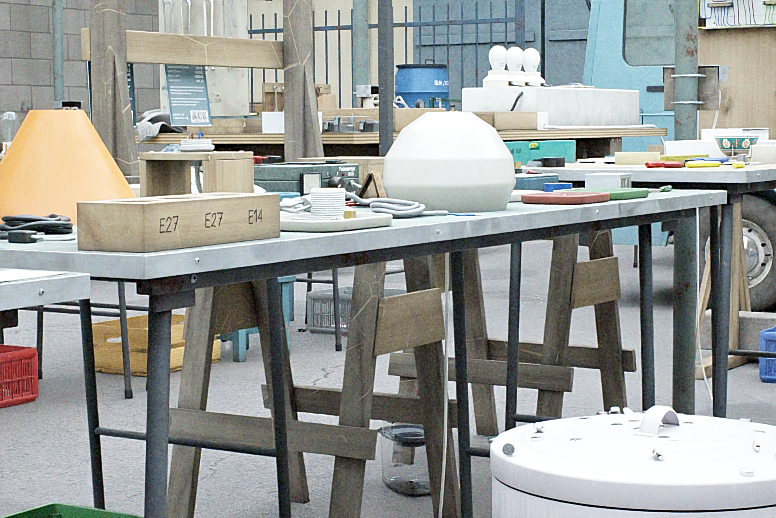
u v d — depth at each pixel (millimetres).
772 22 5383
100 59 2410
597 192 2335
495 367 3924
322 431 3115
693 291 4197
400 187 2073
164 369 1544
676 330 4210
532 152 3249
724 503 1327
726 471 1350
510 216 2008
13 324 1331
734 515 1331
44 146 1885
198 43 2640
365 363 3101
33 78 11975
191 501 3275
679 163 2952
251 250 1550
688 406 4215
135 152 2421
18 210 1853
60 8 9068
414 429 3824
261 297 3526
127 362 5038
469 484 2884
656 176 2866
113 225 1453
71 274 1343
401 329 3168
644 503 1329
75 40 12342
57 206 1853
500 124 3414
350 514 3071
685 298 4191
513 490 1416
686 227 4176
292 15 2825
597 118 3962
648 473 1346
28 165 1878
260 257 1563
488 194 2065
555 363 3851
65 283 1332
